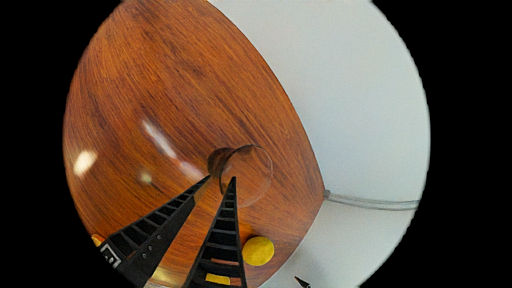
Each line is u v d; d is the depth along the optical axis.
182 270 0.110
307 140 0.350
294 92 0.264
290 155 0.292
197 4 0.126
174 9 0.100
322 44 0.133
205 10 0.142
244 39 0.206
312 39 0.138
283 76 0.248
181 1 0.099
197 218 0.155
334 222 0.393
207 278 0.106
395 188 0.133
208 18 0.151
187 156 0.153
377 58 0.065
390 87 0.073
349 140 0.240
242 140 0.206
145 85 0.111
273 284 0.257
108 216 0.051
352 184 0.340
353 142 0.233
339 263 0.174
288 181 0.291
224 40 0.179
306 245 0.393
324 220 0.445
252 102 0.219
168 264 0.097
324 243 0.337
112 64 0.061
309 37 0.138
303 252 0.367
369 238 0.154
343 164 0.314
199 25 0.144
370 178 0.242
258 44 0.212
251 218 0.220
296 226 0.355
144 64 0.103
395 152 0.117
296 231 0.364
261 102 0.232
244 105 0.208
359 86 0.137
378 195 0.234
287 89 0.271
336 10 0.056
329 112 0.236
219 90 0.180
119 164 0.089
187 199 0.069
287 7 0.105
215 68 0.173
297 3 0.088
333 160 0.339
